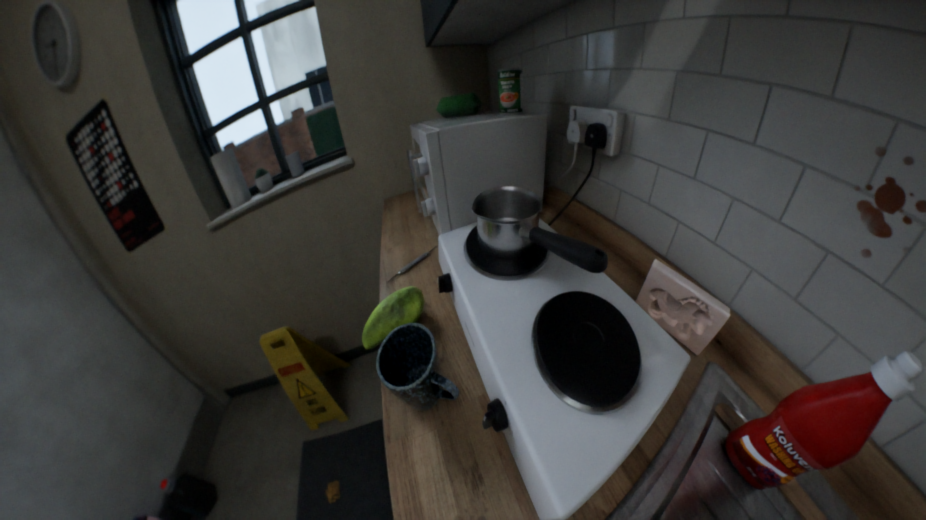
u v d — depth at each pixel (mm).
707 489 108
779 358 121
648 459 159
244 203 639
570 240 230
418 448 220
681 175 267
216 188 611
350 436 885
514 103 502
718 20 131
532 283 322
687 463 136
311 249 868
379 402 1050
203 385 728
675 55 211
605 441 146
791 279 113
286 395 1025
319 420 887
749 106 134
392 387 199
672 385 160
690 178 252
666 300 274
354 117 725
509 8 416
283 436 824
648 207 351
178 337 607
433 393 237
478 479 189
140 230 356
